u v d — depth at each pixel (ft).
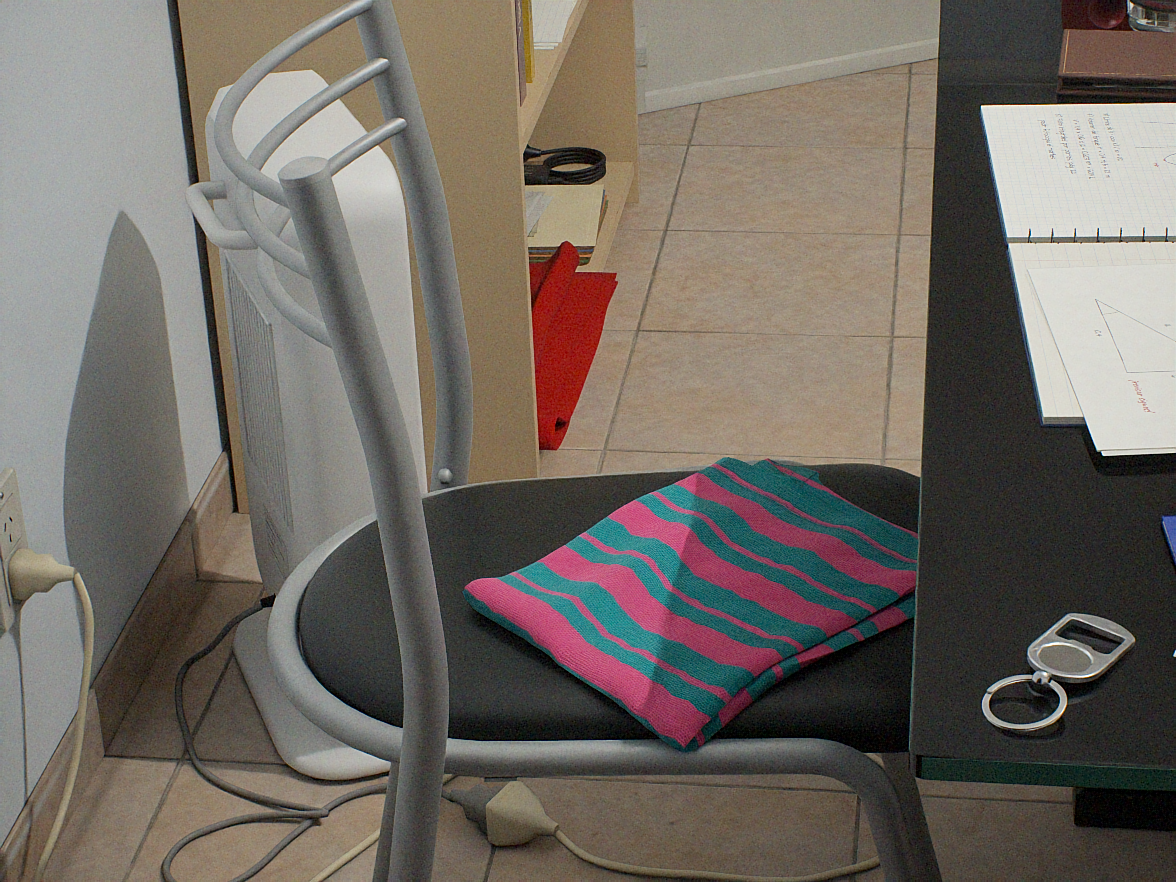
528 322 8.337
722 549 5.470
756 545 5.484
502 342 8.386
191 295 8.347
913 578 5.307
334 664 5.242
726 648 5.125
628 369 9.752
